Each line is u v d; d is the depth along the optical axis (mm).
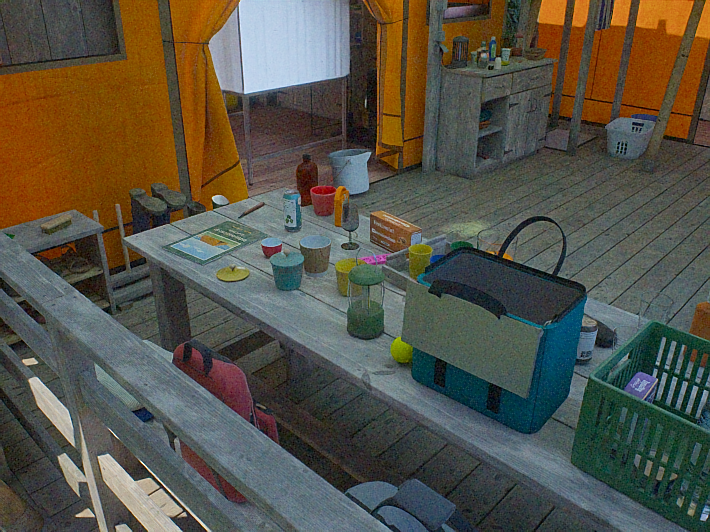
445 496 2165
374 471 2044
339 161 4680
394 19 4718
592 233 4218
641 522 1130
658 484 1167
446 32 5194
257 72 4711
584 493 1192
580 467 1243
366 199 4778
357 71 6755
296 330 1711
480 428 1358
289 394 2653
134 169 3517
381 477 2020
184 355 1452
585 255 3905
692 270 3726
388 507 1245
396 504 1112
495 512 2091
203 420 1095
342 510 918
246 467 995
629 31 5980
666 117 5298
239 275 1976
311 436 2192
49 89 3050
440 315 1341
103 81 3234
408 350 1538
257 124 6877
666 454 1221
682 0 5915
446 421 1379
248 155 4931
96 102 3240
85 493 1908
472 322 1291
